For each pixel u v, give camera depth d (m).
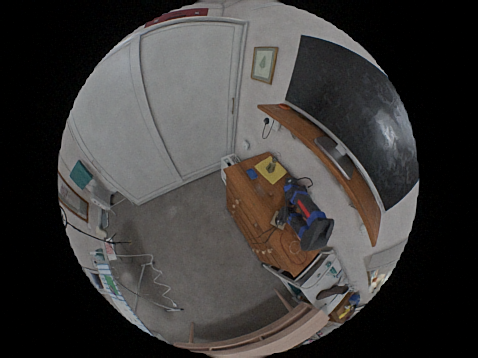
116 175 0.765
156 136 0.842
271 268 0.901
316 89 0.278
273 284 0.949
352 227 0.422
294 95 0.385
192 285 0.869
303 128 0.421
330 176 0.536
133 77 0.300
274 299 0.802
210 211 1.465
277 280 0.981
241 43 0.469
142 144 0.801
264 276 1.023
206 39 0.352
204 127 1.129
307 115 0.387
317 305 0.279
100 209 0.988
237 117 1.196
